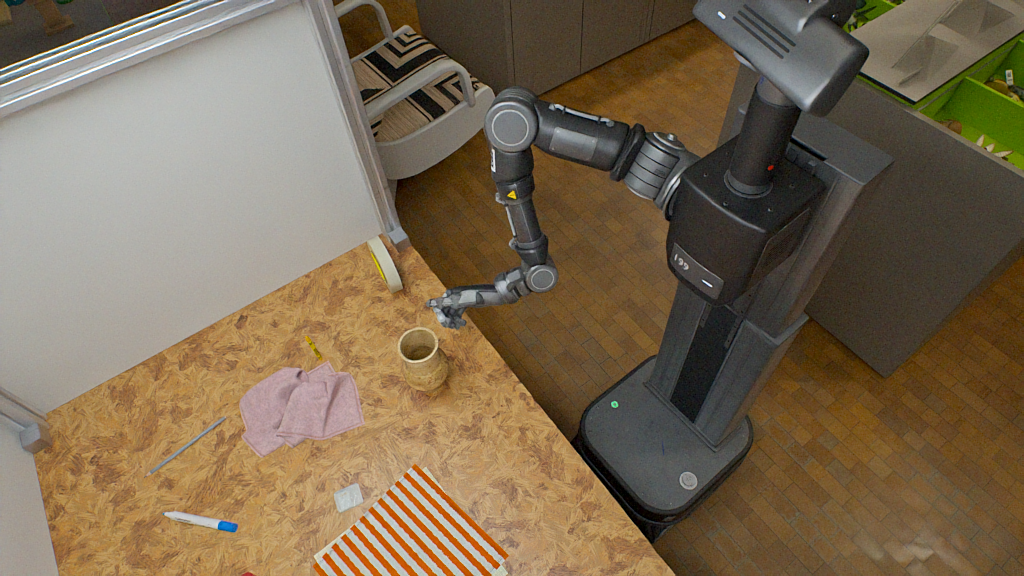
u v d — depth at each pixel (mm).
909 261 1707
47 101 868
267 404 1200
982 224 1478
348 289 1377
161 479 1134
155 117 975
